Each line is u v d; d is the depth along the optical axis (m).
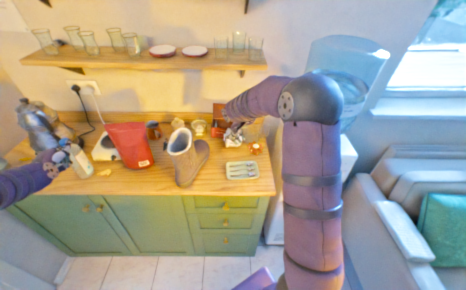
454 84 1.279
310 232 0.323
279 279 0.410
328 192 0.315
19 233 1.153
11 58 1.031
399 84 1.274
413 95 1.308
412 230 1.058
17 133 1.129
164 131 1.197
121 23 0.925
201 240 1.290
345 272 1.487
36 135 0.928
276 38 0.967
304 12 0.898
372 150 1.449
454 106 1.249
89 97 1.169
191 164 0.891
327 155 0.311
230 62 0.871
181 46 0.990
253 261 1.525
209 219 1.131
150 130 1.103
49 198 0.993
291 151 0.328
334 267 0.327
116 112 1.220
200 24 0.928
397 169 1.210
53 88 1.134
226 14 0.902
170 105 1.206
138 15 0.904
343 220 1.474
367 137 1.370
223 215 1.090
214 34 0.955
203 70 1.068
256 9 0.890
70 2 0.877
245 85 1.124
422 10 0.900
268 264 1.512
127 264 1.498
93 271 1.466
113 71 1.070
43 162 0.662
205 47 0.937
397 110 1.213
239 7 0.885
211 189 0.919
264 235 1.626
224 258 1.536
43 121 0.853
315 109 0.300
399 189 1.179
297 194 0.327
